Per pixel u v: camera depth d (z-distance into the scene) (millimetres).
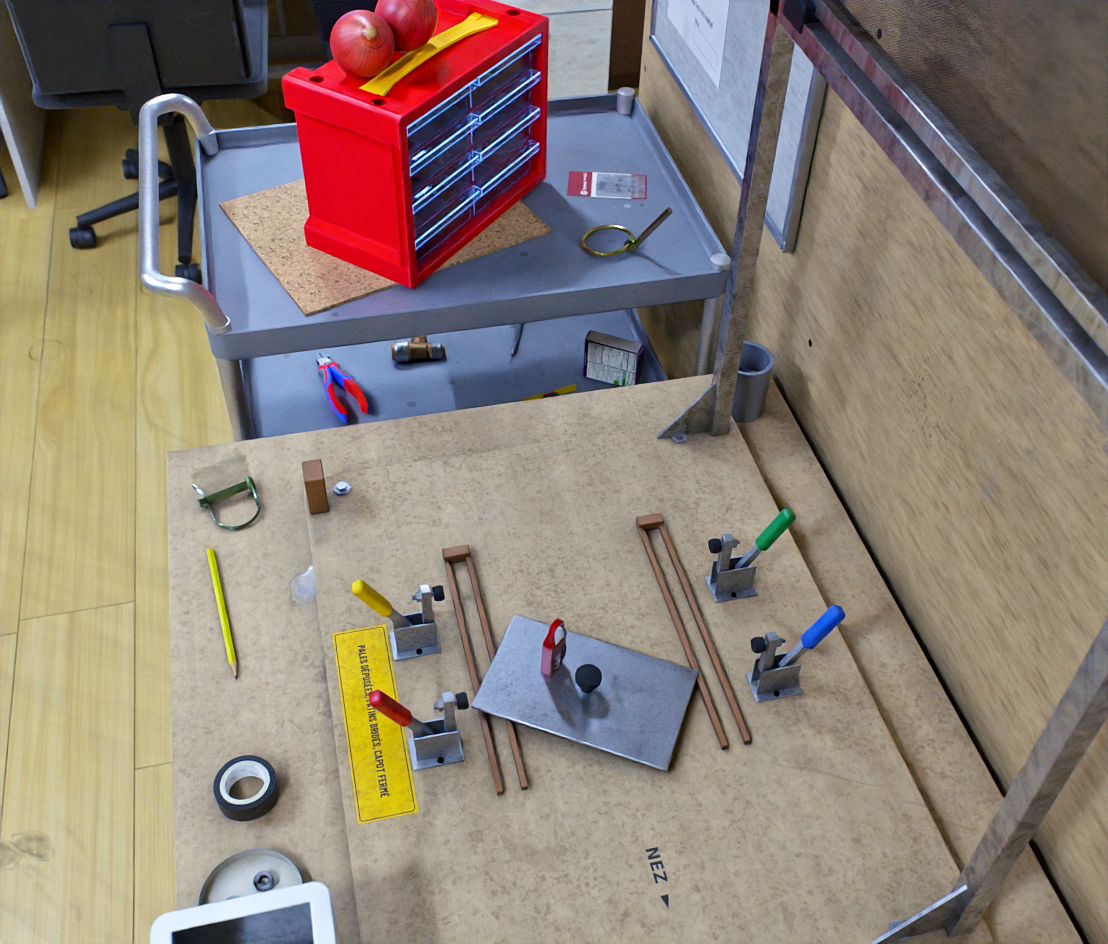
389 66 1363
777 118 1061
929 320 1074
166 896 1735
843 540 1255
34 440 2379
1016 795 806
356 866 968
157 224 1372
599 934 935
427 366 1839
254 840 1000
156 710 1953
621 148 1675
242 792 1031
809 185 1279
